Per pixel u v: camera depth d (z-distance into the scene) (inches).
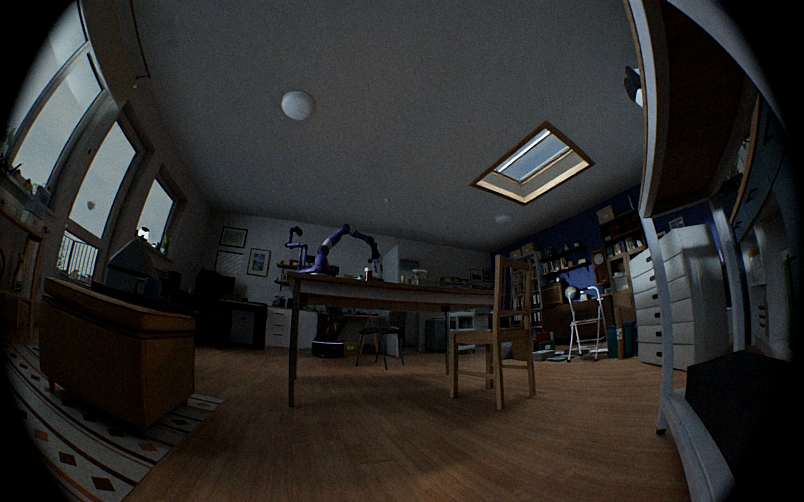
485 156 111.60
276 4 40.49
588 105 68.73
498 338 46.83
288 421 33.67
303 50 58.68
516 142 99.23
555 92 68.12
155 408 15.61
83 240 36.85
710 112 5.22
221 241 157.91
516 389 54.95
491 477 18.30
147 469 8.17
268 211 168.74
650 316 43.50
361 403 49.71
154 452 11.24
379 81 73.85
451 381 55.29
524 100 75.58
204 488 10.60
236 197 146.15
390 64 66.91
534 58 56.91
